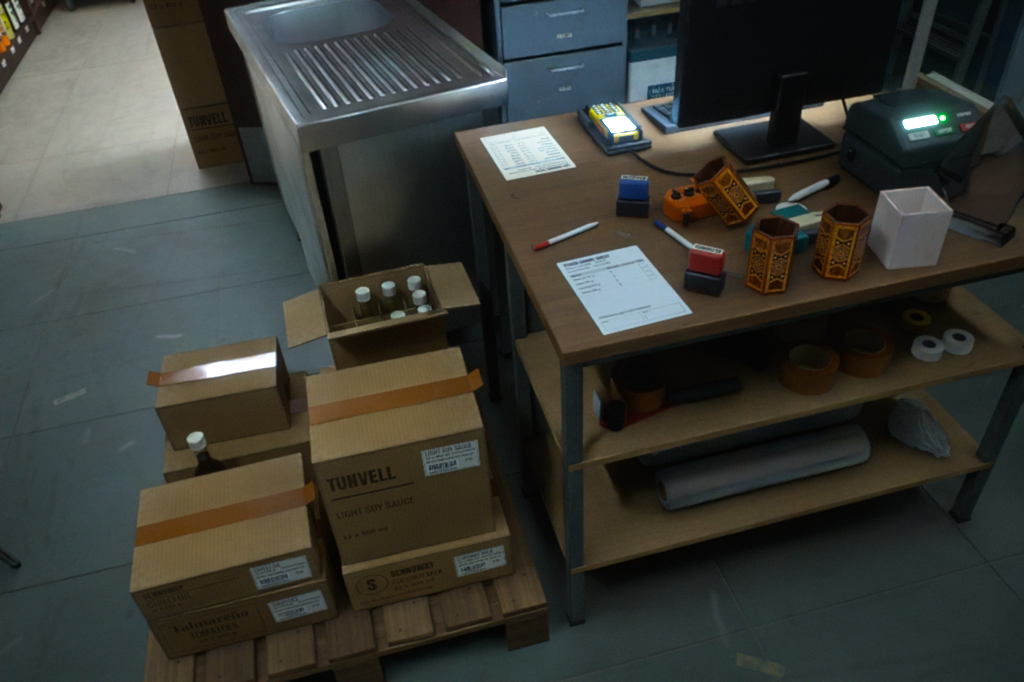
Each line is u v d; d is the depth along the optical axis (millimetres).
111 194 3410
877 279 1300
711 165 1423
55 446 2251
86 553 1957
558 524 1685
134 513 2045
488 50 3060
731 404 1499
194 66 3283
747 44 1519
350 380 1528
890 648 1640
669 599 1759
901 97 1482
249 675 1532
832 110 1792
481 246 1963
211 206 3273
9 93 4416
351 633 1587
